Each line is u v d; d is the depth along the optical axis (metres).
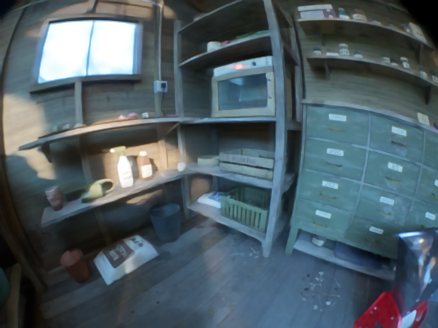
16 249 0.453
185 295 0.780
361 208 0.603
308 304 0.631
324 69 0.730
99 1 0.425
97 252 1.000
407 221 0.393
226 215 1.258
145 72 0.976
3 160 0.417
